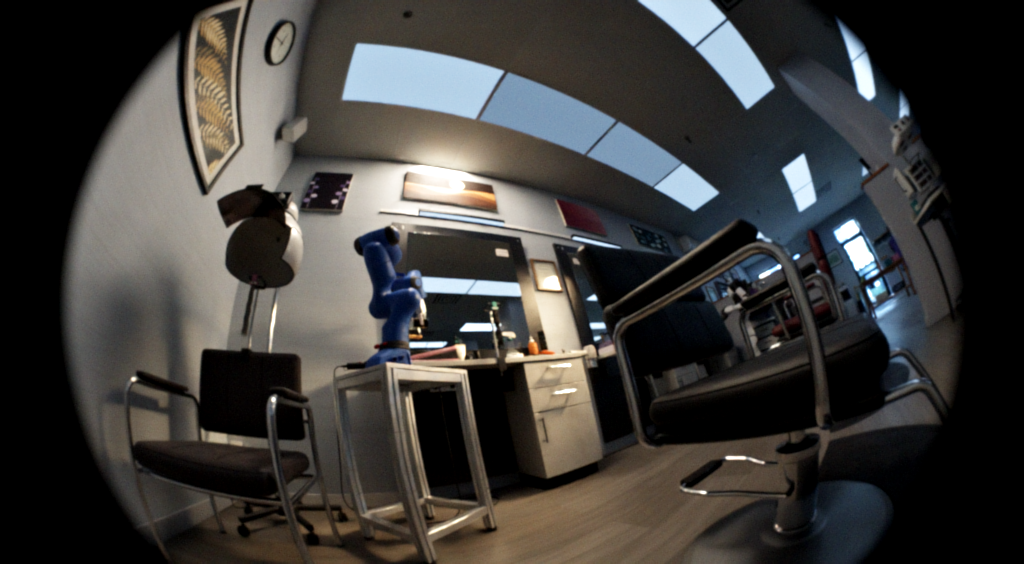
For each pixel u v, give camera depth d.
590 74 1.646
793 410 0.246
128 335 0.263
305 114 1.458
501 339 1.524
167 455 0.194
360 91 1.459
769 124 1.869
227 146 0.698
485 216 2.459
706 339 0.642
